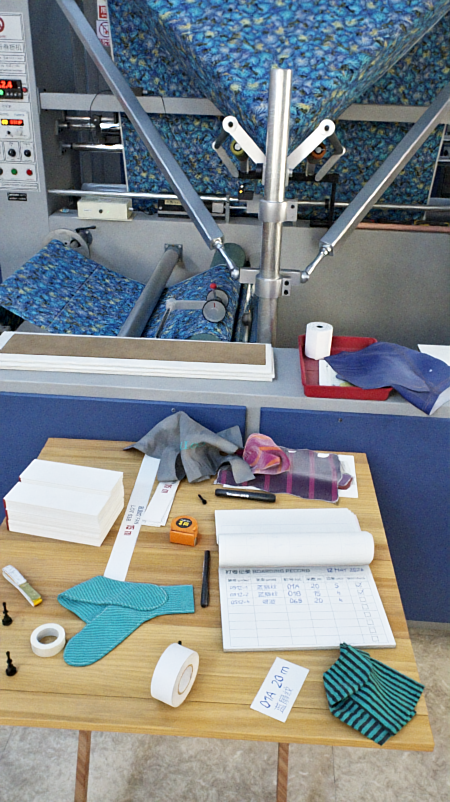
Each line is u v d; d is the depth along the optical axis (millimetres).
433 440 1668
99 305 2520
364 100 3034
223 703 1027
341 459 1631
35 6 2902
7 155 3106
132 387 1681
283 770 1365
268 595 1218
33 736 1696
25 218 3238
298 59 1934
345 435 1680
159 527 1390
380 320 3341
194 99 2958
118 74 2329
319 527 1395
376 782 1614
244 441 1721
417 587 1888
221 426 1695
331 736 983
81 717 999
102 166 7389
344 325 3367
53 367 1731
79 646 1108
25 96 2983
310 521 1412
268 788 1594
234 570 1272
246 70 1923
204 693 1041
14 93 2971
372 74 2111
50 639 1126
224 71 1928
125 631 1139
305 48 1953
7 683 1048
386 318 3334
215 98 2157
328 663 1098
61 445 1656
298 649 1119
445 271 3205
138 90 2960
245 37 1981
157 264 3294
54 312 2313
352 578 1262
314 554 1258
